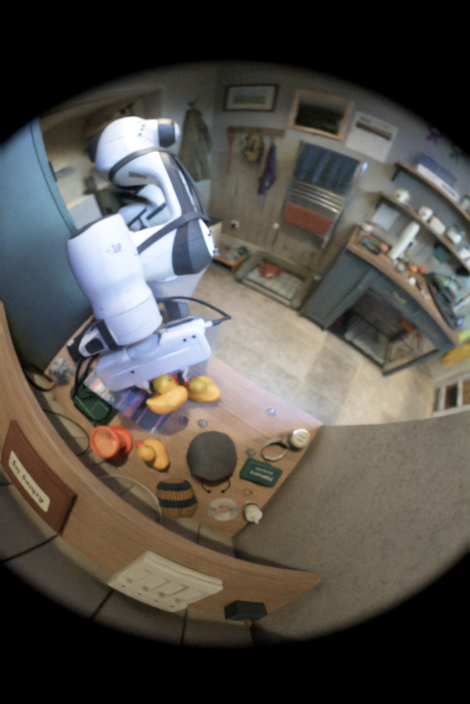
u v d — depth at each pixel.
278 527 0.247
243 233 1.704
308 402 1.310
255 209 1.359
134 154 0.119
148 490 0.337
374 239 0.873
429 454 0.112
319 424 0.437
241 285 1.706
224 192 1.310
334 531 0.144
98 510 0.096
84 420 0.395
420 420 0.164
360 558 0.066
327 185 0.751
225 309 1.582
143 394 0.440
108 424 0.398
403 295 0.781
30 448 0.102
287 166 0.806
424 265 0.790
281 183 0.985
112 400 0.395
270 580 0.069
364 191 0.672
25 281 0.244
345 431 0.340
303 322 1.587
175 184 0.171
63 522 0.074
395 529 0.071
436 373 1.401
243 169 0.987
